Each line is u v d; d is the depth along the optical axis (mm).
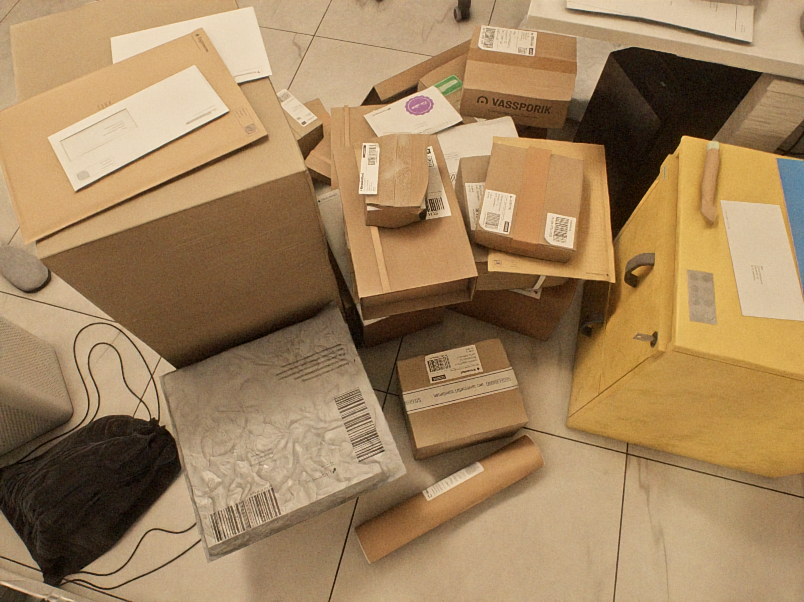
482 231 1004
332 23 1898
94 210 670
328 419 961
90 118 725
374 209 823
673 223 887
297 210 771
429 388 1143
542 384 1324
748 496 1205
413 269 837
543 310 1228
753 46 813
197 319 932
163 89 744
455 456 1252
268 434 950
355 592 1133
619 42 849
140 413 1302
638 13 831
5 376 1077
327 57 1823
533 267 1030
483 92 1316
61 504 1081
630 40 840
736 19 825
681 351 767
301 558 1162
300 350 1014
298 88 1762
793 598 1115
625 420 1115
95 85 755
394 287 825
